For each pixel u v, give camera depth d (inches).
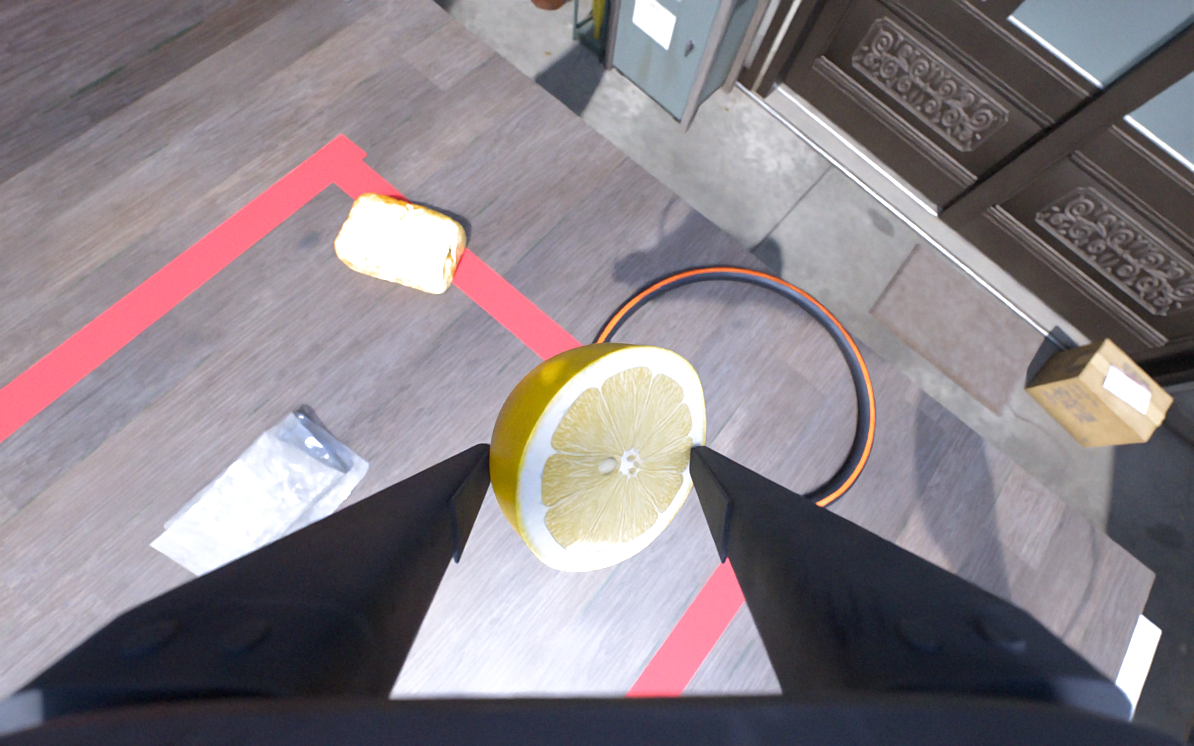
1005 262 64.02
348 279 18.49
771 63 63.08
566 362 4.16
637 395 4.39
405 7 22.22
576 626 16.39
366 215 17.57
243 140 19.41
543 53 64.63
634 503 4.79
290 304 17.94
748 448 18.87
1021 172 55.15
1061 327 64.13
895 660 2.04
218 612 2.18
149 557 15.26
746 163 64.38
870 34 57.03
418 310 18.54
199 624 2.11
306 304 18.02
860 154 67.29
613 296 19.80
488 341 18.59
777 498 3.66
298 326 17.77
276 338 17.55
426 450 17.23
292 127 19.85
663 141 63.49
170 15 18.30
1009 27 48.21
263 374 17.17
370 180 19.69
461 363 18.23
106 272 17.36
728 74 64.65
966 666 2.00
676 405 4.79
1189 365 56.17
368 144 20.12
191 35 19.23
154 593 15.03
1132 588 19.50
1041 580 19.07
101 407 16.19
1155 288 54.76
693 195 61.89
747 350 19.98
